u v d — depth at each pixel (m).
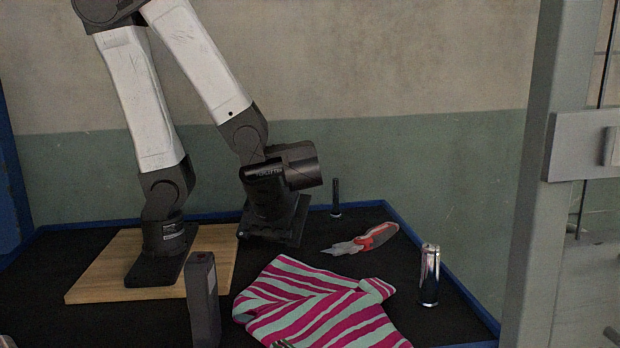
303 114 0.843
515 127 0.913
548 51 0.360
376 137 0.877
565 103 0.364
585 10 0.344
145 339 0.513
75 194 0.826
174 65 0.785
